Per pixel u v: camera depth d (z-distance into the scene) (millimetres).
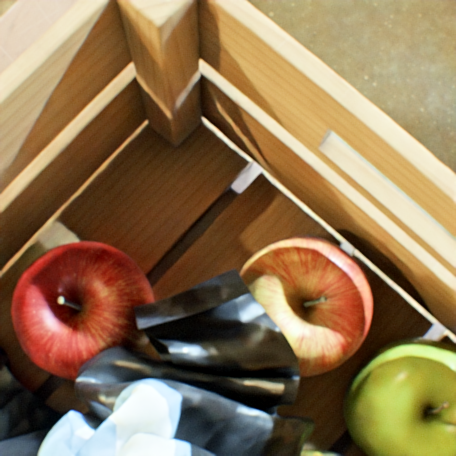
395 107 1297
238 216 401
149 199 402
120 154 407
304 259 331
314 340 325
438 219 268
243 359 305
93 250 336
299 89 267
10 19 436
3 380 345
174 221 400
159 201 402
